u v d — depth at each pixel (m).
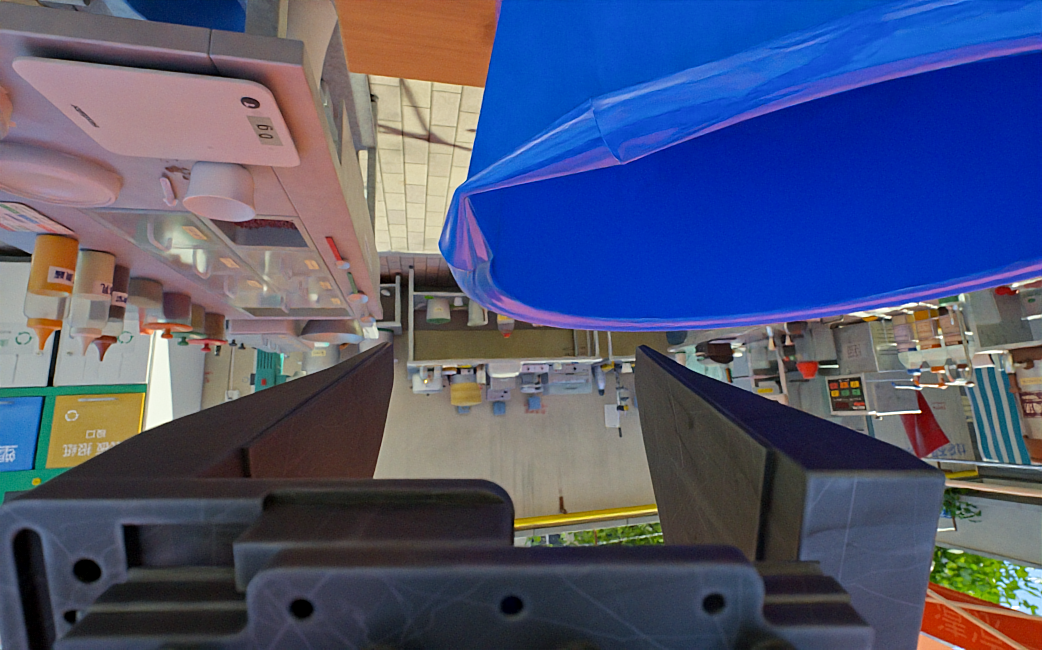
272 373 2.140
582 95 0.120
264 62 0.487
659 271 0.320
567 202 0.294
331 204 0.806
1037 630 1.748
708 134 0.334
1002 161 0.226
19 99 0.520
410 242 3.393
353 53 0.427
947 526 5.959
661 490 0.119
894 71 0.077
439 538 0.052
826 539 0.068
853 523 0.068
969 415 5.880
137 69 0.467
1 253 3.205
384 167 2.376
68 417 2.956
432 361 3.752
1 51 0.455
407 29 0.403
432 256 3.700
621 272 0.312
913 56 0.075
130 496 0.056
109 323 3.113
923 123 0.259
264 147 0.601
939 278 0.254
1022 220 0.220
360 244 1.017
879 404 2.059
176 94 0.499
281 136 0.580
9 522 0.055
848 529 0.068
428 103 1.913
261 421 0.079
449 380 4.096
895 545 0.068
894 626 0.071
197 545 0.059
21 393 2.939
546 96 0.125
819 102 0.304
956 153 0.245
